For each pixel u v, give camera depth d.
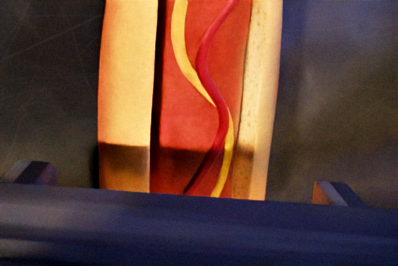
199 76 0.198
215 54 0.196
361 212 0.129
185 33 0.193
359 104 0.266
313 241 0.116
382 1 0.246
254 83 0.209
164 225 0.117
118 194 0.128
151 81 0.195
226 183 0.224
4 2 0.203
